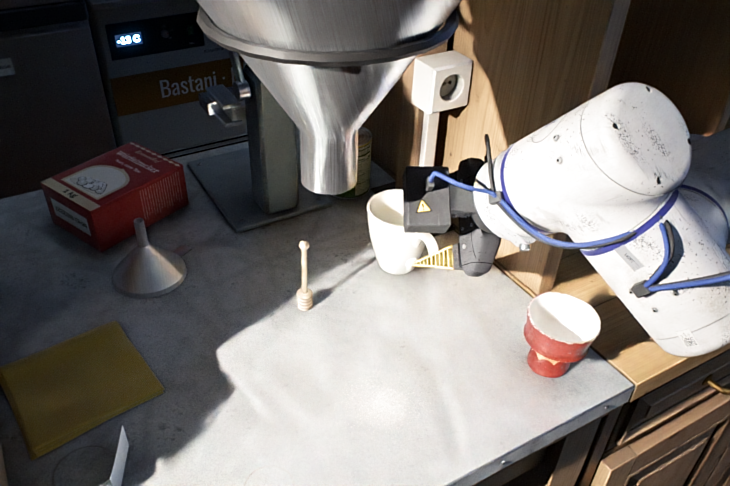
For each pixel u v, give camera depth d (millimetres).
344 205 1096
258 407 757
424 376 800
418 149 994
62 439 714
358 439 725
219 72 2402
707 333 582
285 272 952
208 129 2507
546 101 800
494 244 732
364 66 469
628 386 794
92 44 2016
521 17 796
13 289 910
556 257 891
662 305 587
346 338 849
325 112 520
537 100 812
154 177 1010
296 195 1055
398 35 448
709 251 576
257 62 485
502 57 845
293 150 1004
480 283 942
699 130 961
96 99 2113
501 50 843
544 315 815
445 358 824
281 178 1021
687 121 974
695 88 947
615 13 687
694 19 919
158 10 2177
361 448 716
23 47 1925
